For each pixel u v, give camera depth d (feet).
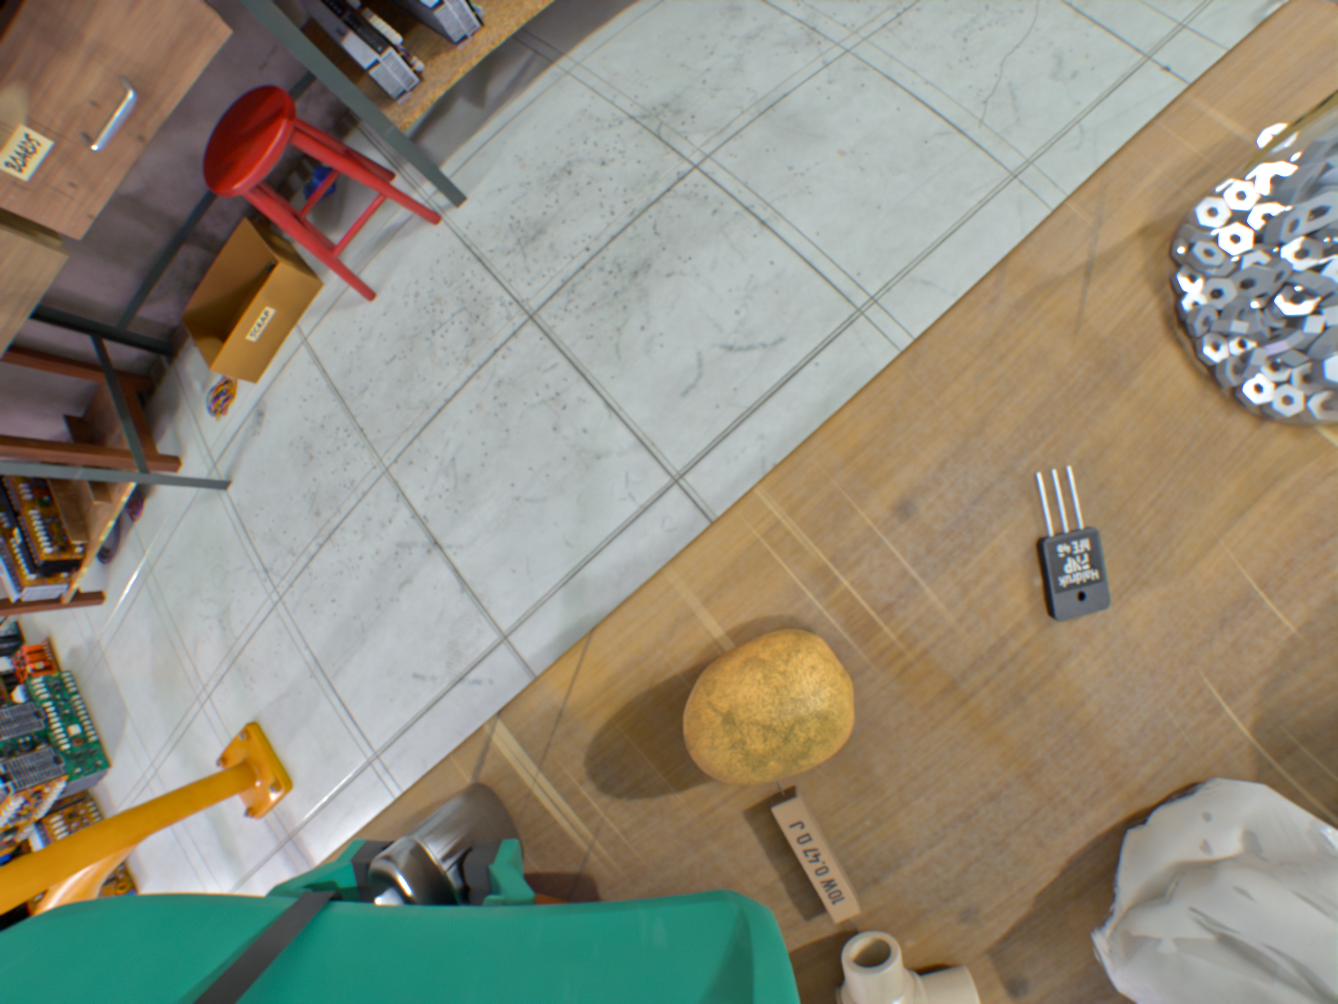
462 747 0.631
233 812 4.197
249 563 4.177
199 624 4.330
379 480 3.879
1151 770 0.459
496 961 0.303
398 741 3.772
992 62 3.010
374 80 3.019
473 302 3.768
